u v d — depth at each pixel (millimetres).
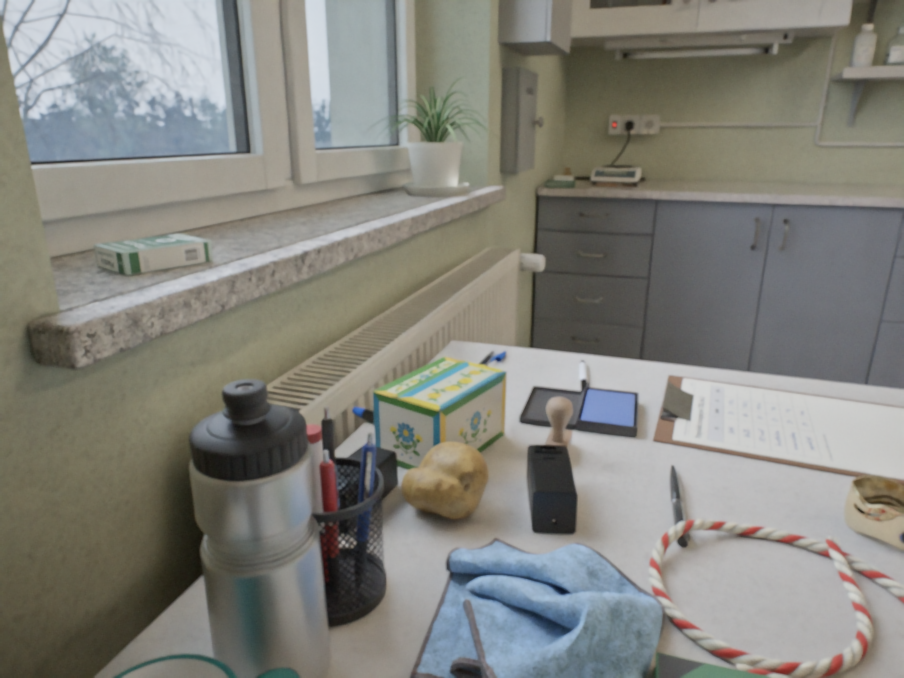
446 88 1771
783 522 590
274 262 771
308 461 371
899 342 2225
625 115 2839
